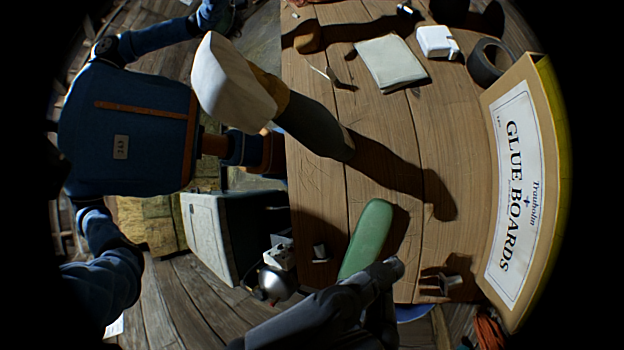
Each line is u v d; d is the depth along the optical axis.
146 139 0.255
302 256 0.315
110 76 0.136
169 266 0.972
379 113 0.236
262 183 1.598
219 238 0.700
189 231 1.049
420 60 0.185
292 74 0.341
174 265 1.016
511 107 0.068
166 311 0.455
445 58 0.157
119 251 0.089
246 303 0.728
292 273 0.654
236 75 0.052
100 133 0.145
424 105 0.191
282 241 0.881
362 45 0.232
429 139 0.190
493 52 0.082
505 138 0.090
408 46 0.193
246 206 0.906
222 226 0.720
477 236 0.132
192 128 0.361
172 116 0.309
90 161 0.127
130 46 0.158
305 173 0.315
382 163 0.234
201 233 0.851
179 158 0.343
